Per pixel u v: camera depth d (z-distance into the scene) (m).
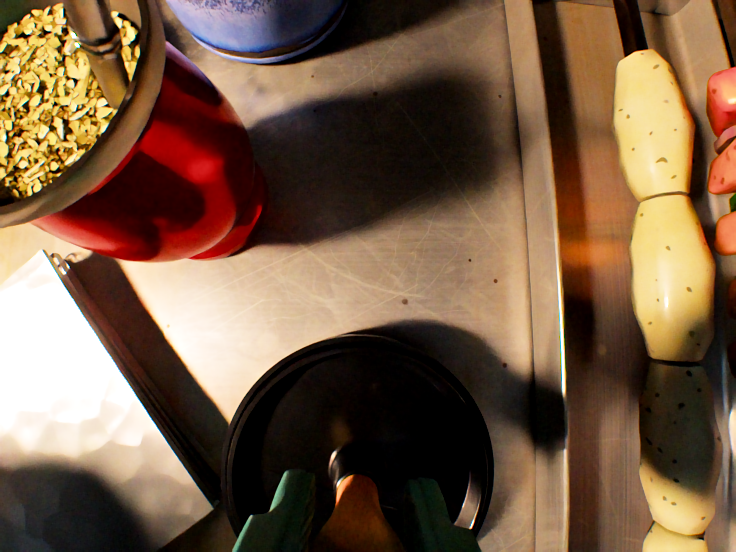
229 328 0.170
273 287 0.173
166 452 0.143
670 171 0.115
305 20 0.160
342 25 0.192
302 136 0.183
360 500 0.105
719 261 0.175
